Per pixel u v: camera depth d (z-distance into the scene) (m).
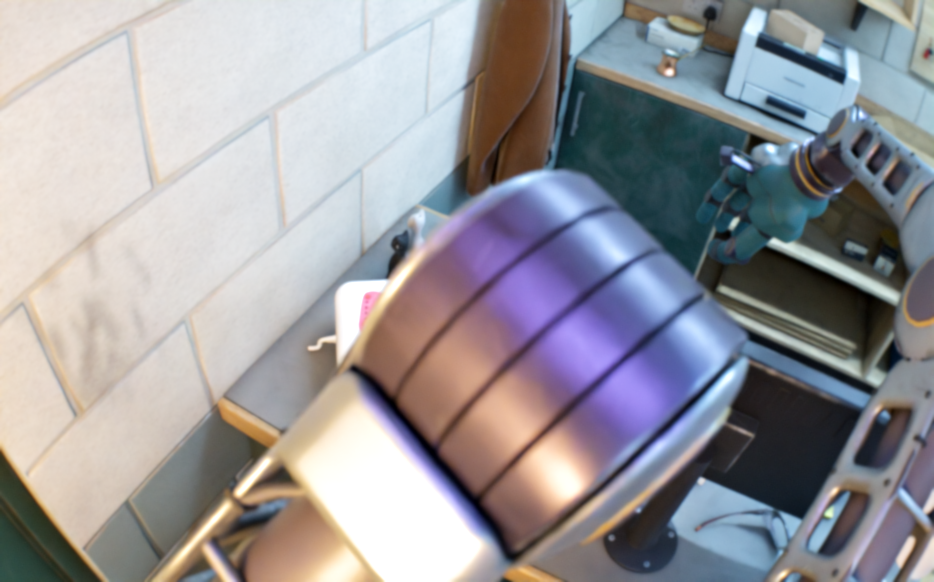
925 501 0.371
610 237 0.215
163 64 0.731
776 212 0.907
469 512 0.210
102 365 0.830
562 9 1.423
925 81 2.033
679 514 1.027
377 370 0.227
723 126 2.092
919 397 0.382
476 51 1.502
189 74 0.778
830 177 0.828
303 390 1.147
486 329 0.201
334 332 1.246
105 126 0.690
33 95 0.575
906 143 2.003
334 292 1.318
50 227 0.669
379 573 0.220
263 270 1.106
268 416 1.102
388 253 1.410
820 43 2.001
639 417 0.185
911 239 0.501
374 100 1.202
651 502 0.909
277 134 0.996
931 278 0.422
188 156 0.840
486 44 1.535
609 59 2.234
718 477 0.925
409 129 1.380
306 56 0.975
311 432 0.235
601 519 0.197
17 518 0.847
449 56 1.394
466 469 0.210
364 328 0.232
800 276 2.637
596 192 0.234
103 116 0.681
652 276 0.210
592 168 2.438
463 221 0.217
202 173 0.879
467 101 1.572
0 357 0.651
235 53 0.836
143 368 0.913
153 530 1.070
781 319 2.474
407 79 1.277
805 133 2.035
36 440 0.745
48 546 0.889
